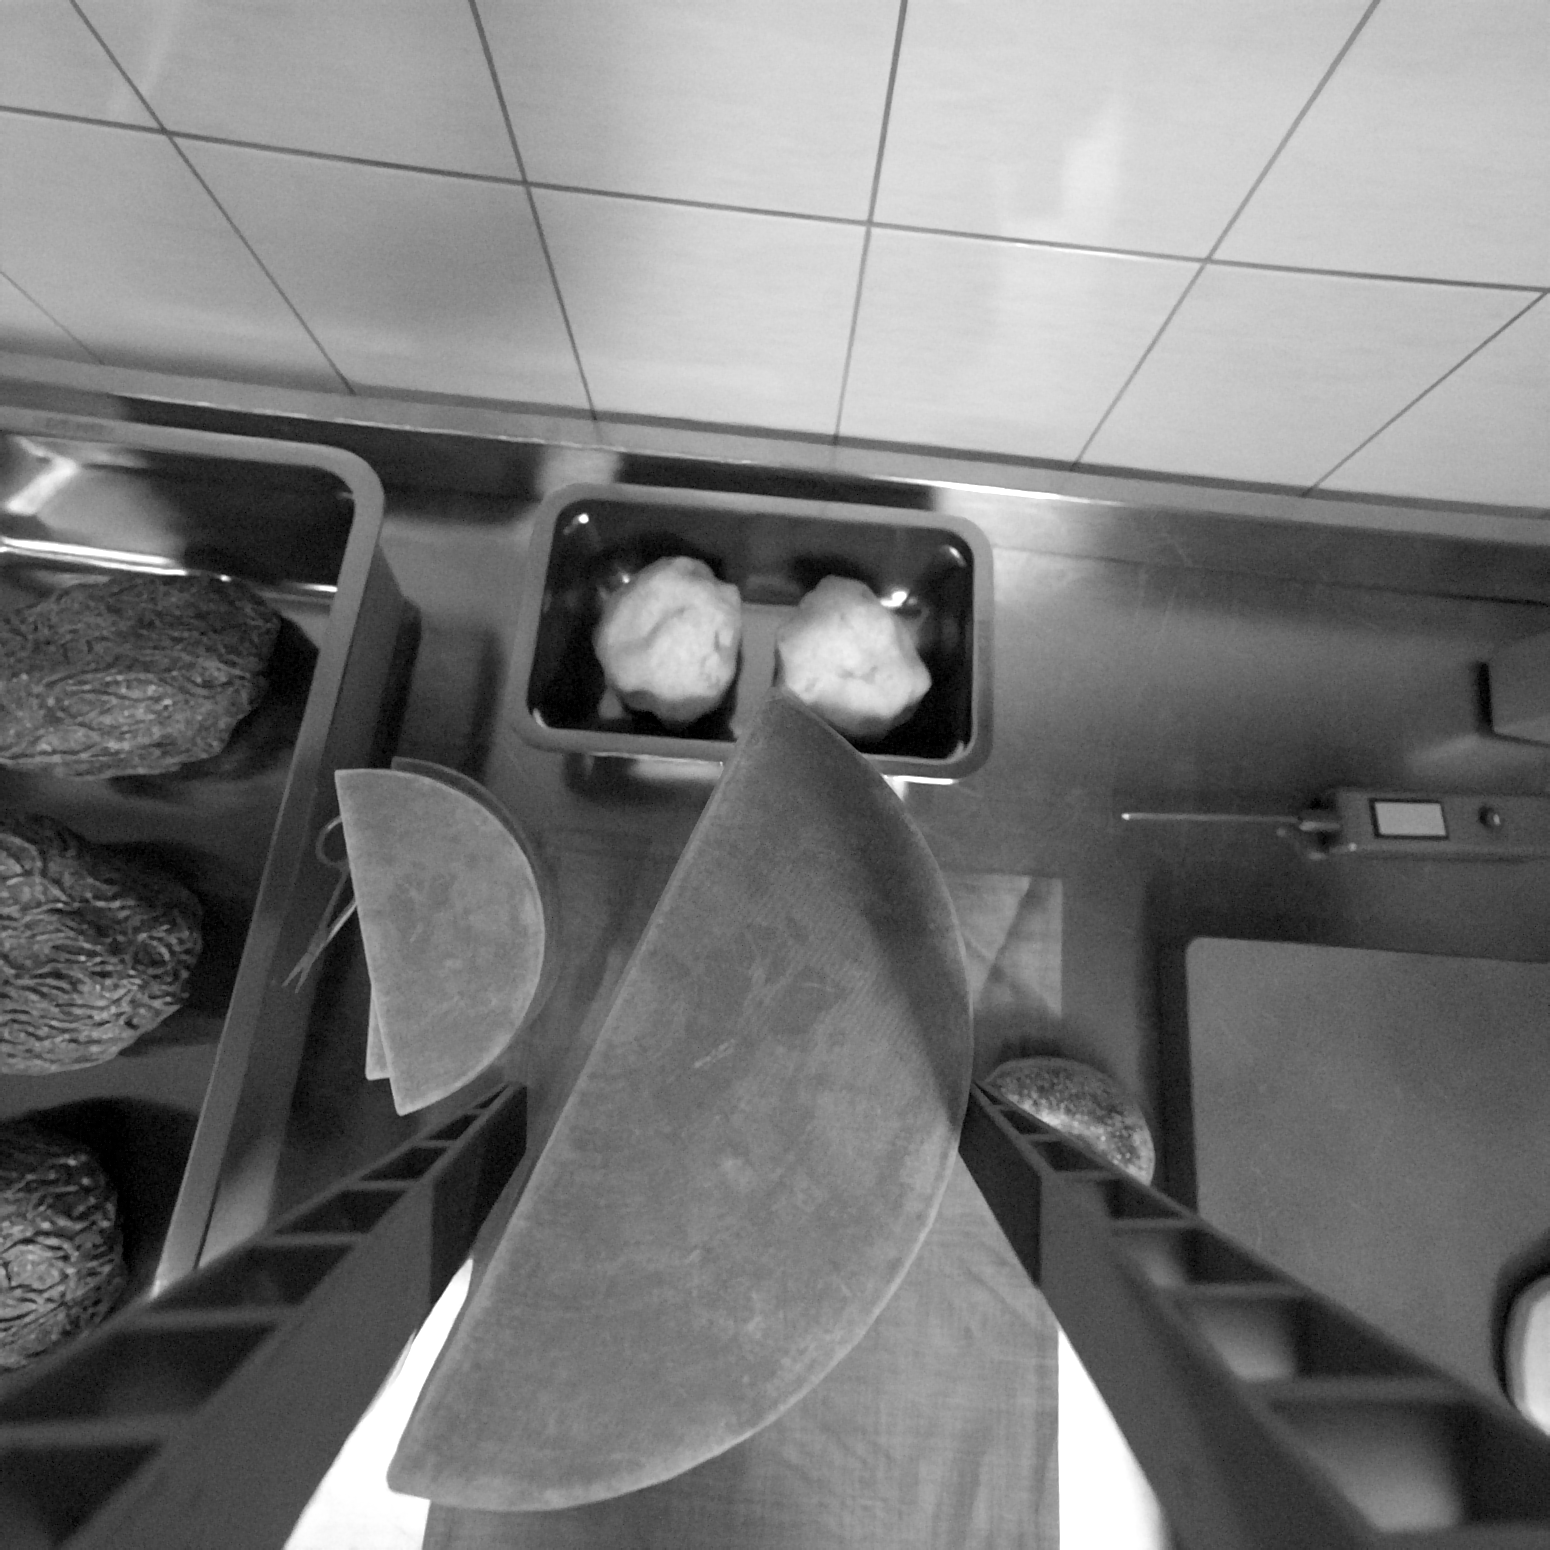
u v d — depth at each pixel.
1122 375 0.387
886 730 0.427
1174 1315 0.073
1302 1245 0.375
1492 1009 0.408
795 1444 0.370
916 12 0.251
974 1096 0.135
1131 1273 0.080
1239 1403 0.062
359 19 0.269
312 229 0.349
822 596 0.421
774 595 0.473
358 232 0.348
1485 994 0.409
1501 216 0.300
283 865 0.329
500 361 0.417
